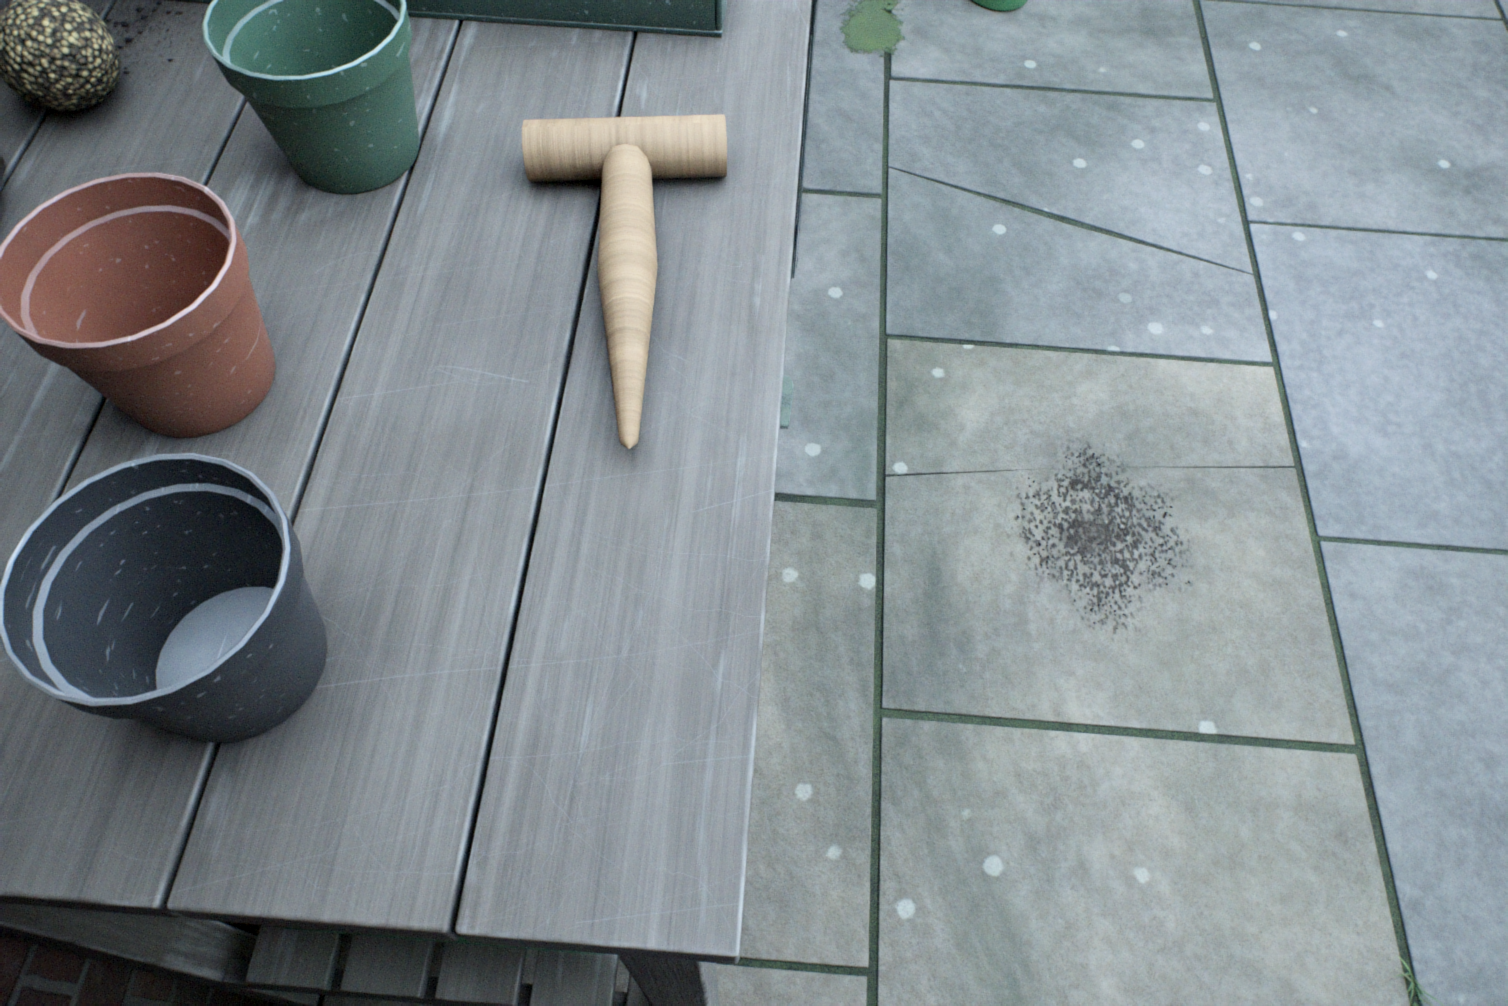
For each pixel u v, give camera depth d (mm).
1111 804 1265
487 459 454
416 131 536
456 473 450
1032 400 1563
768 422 467
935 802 1262
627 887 367
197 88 568
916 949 1179
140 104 561
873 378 1576
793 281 1669
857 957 1173
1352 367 1608
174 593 401
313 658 388
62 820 374
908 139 1839
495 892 365
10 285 406
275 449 454
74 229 429
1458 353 1626
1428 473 1514
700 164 525
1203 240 1734
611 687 404
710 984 750
